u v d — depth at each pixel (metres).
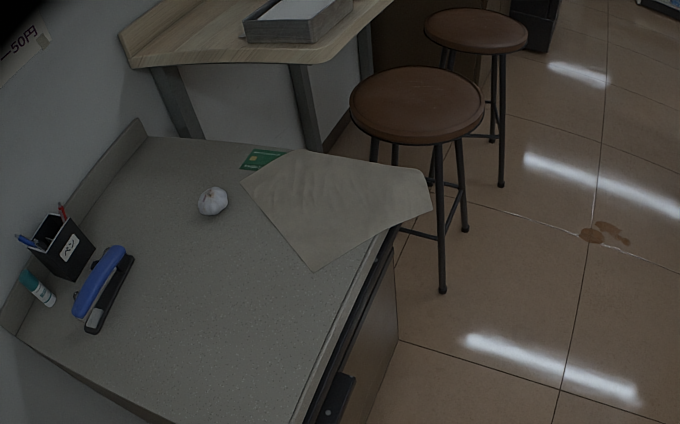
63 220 0.589
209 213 0.684
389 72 1.002
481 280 1.520
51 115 0.534
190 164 0.757
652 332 1.453
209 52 0.611
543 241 1.582
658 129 1.870
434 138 0.926
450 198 1.651
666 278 1.535
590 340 1.442
